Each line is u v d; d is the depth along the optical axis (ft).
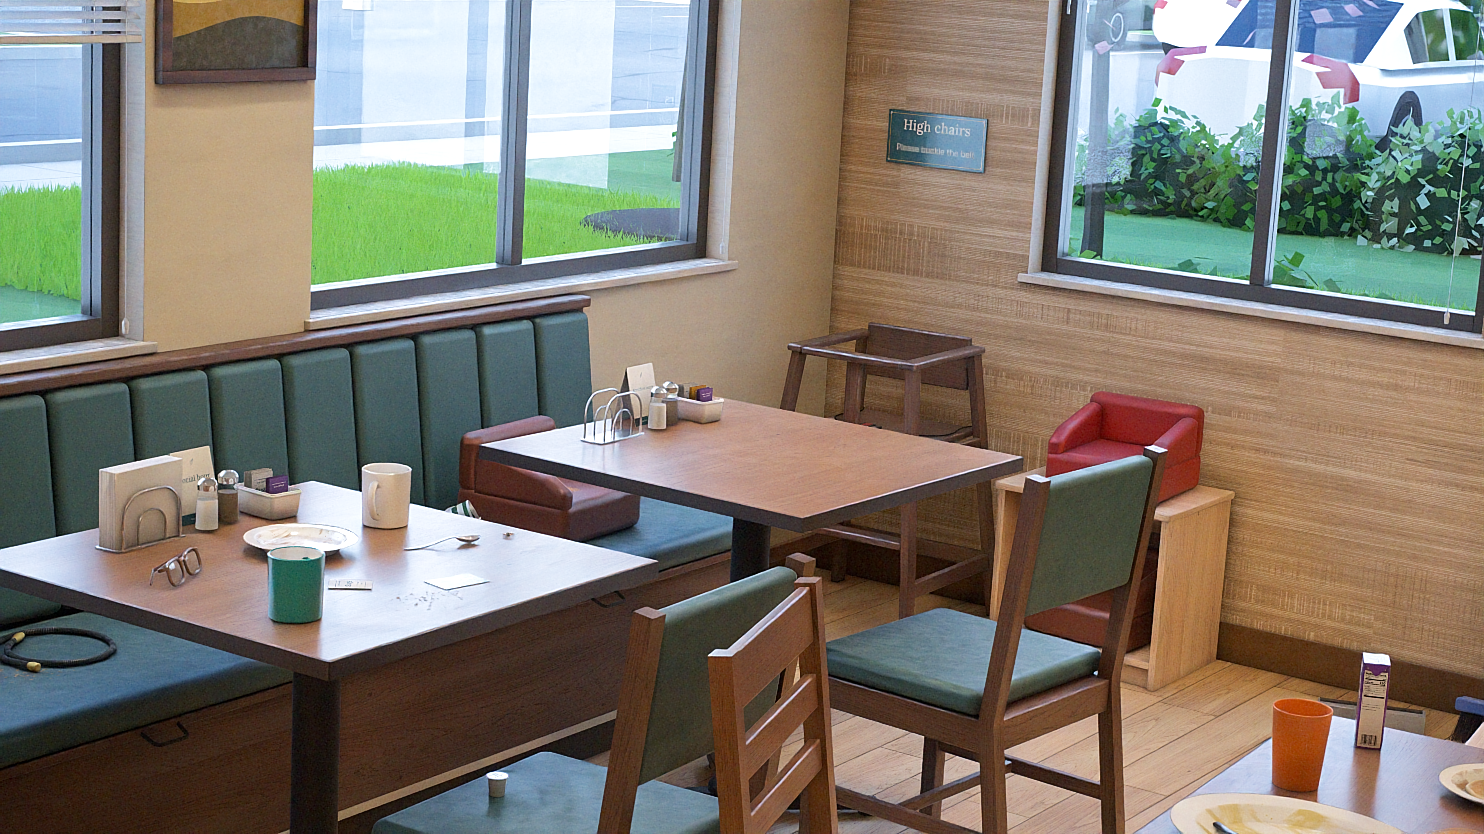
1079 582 14.637
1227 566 20.523
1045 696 14.930
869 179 22.031
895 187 21.887
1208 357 20.377
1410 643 19.697
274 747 14.610
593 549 13.340
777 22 21.052
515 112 18.860
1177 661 19.969
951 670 14.785
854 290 22.274
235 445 16.179
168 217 15.852
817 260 22.145
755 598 11.596
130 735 13.571
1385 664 10.642
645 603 17.456
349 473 17.046
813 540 21.815
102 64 15.517
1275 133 20.051
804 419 17.105
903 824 14.873
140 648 14.339
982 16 21.168
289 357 16.593
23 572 12.295
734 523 16.072
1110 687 15.327
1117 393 20.546
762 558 16.072
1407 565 19.627
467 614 11.999
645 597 17.444
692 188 20.944
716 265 20.770
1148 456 14.961
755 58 20.872
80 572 12.351
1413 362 19.383
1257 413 20.192
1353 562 19.884
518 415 18.475
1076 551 14.496
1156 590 19.533
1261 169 20.160
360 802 15.313
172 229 15.896
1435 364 19.284
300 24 16.484
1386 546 19.707
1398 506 19.606
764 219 21.359
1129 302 20.723
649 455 15.709
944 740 14.587
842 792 15.145
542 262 19.361
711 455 15.809
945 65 21.437
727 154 20.571
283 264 16.751
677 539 17.550
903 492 15.162
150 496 12.892
